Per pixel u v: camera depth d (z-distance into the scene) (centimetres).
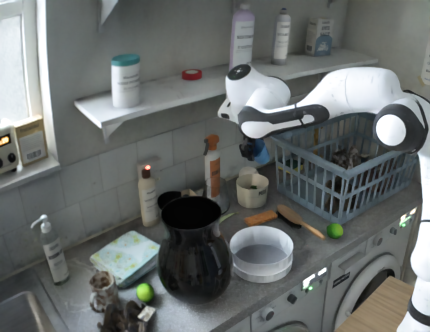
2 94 100.1
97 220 134.5
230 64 142.8
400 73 192.0
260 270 131.3
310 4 176.2
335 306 183.2
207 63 148.7
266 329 147.0
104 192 133.1
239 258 130.6
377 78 101.8
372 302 141.1
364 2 189.1
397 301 143.4
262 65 158.5
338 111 108.4
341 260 169.5
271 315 141.3
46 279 112.9
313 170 193.8
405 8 179.0
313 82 201.0
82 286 115.1
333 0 182.5
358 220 172.0
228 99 128.5
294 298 149.2
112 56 116.1
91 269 122.0
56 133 110.0
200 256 109.4
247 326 136.2
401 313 138.9
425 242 105.9
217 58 151.3
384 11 185.2
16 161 103.3
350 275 182.3
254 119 110.3
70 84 107.7
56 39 97.4
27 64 101.7
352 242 160.5
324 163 153.8
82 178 123.5
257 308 128.7
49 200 115.2
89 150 122.8
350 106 106.4
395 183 200.7
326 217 168.0
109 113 105.5
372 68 104.3
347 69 106.4
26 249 112.5
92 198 129.6
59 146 112.6
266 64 160.3
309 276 145.9
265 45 167.4
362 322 133.0
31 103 108.4
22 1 90.9
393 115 96.8
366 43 196.5
